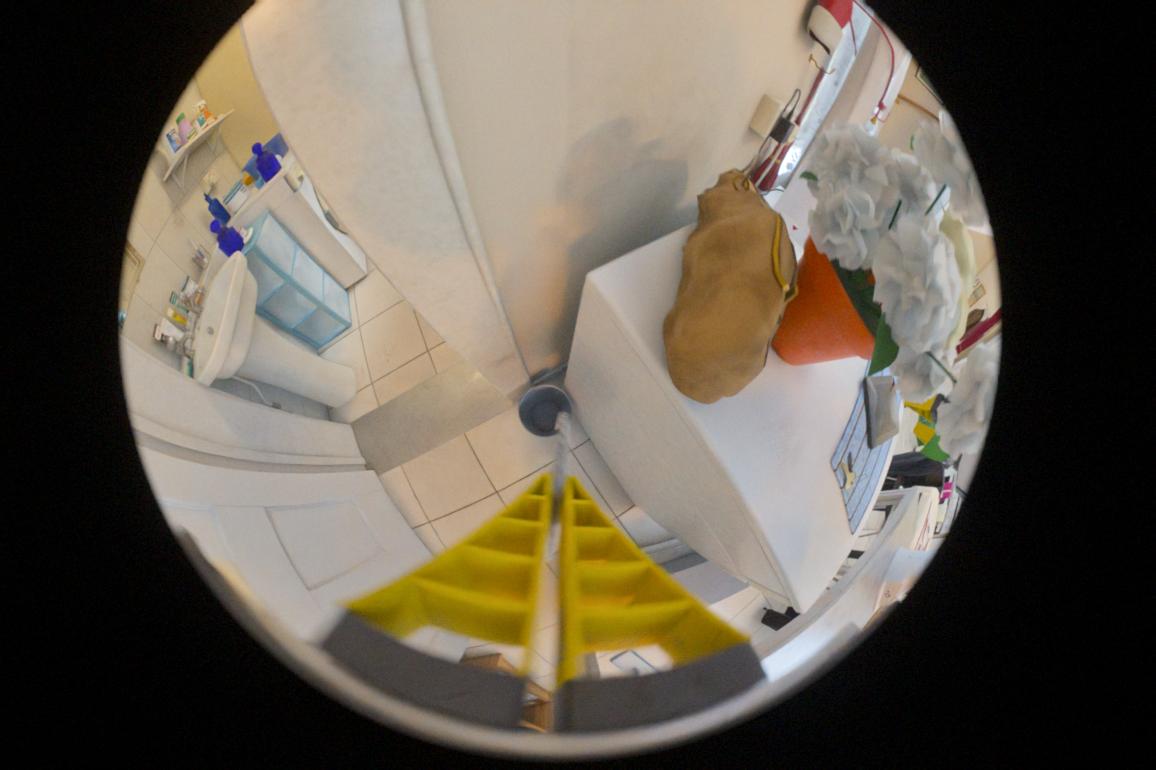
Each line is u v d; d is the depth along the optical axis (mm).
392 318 1197
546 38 118
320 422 736
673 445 284
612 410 463
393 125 114
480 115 157
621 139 250
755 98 256
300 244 845
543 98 169
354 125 96
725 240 171
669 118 247
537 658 488
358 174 125
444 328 342
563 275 449
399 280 227
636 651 496
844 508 144
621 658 468
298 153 82
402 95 100
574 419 1029
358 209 145
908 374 70
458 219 214
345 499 580
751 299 144
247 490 216
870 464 159
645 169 317
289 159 590
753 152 416
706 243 191
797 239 332
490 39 104
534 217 294
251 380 516
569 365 610
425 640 291
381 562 476
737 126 311
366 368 1076
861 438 181
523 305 458
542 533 54
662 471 368
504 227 281
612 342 310
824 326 158
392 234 183
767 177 461
